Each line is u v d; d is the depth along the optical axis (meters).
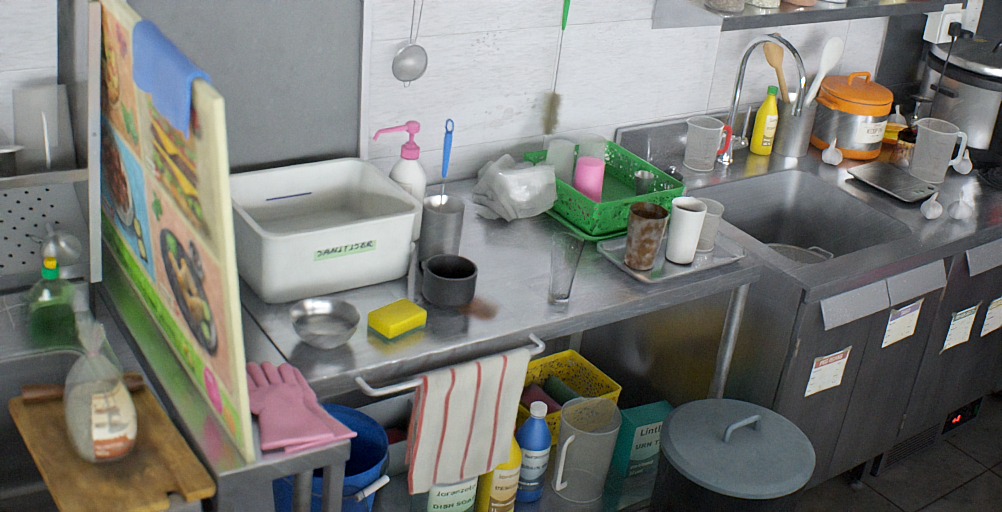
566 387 2.833
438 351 1.981
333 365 1.895
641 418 2.586
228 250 1.487
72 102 2.049
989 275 2.911
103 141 2.018
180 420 1.710
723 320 2.646
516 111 2.733
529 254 2.365
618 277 2.311
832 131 3.177
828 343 2.544
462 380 1.956
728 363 2.512
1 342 1.877
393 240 2.154
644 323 2.886
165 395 1.764
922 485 3.025
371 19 2.373
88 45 1.848
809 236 3.055
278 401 1.751
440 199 2.283
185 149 1.564
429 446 1.958
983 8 3.735
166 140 1.641
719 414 2.369
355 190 2.358
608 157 2.958
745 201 2.995
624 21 2.834
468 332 2.048
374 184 2.307
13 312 1.917
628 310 2.230
